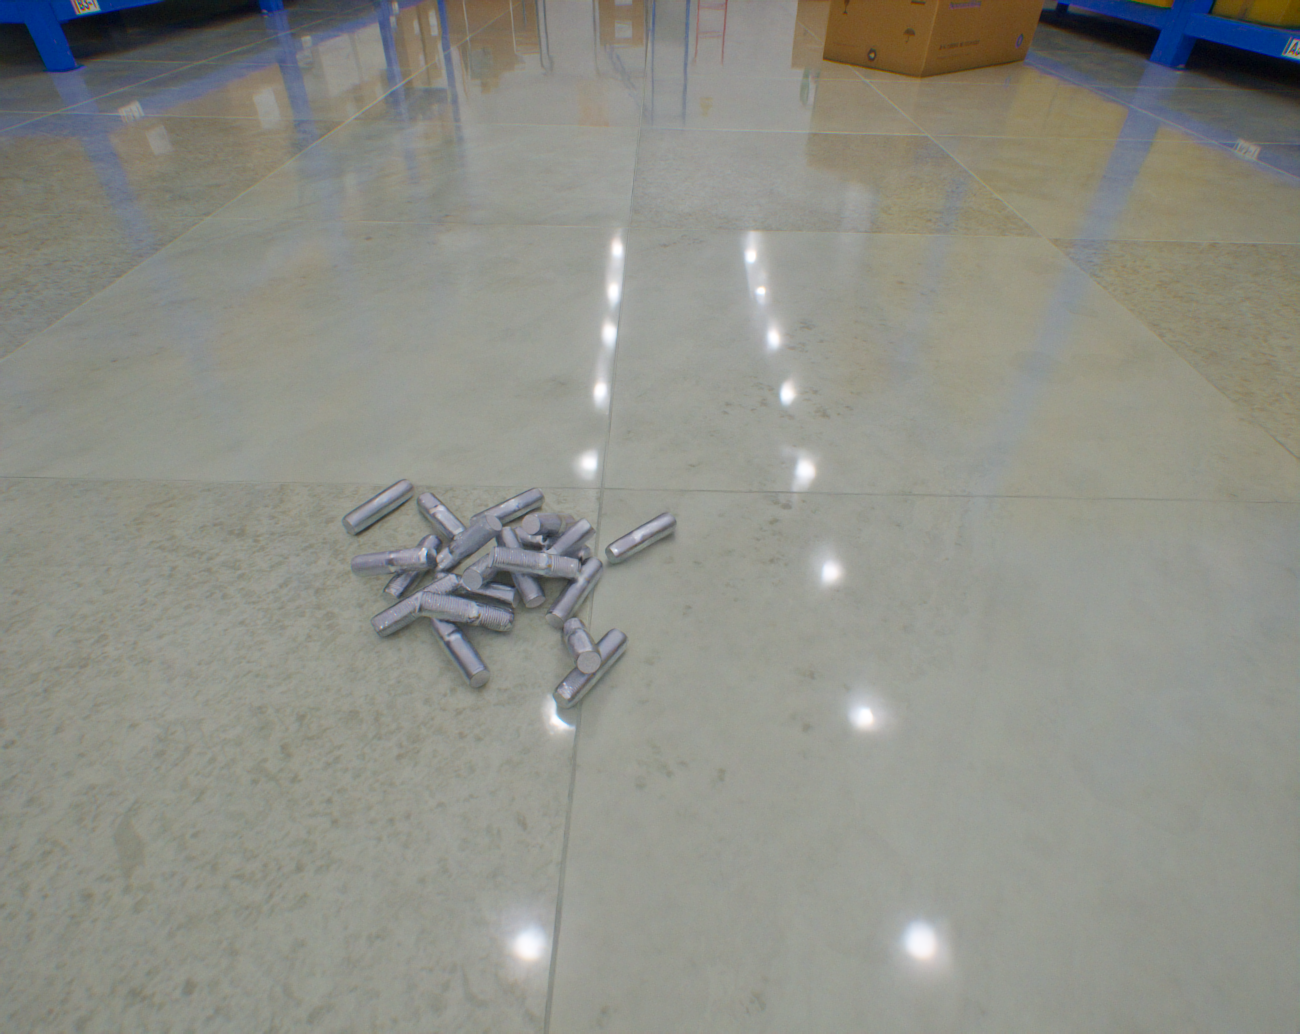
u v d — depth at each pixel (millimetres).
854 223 1044
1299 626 466
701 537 519
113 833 348
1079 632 458
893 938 320
